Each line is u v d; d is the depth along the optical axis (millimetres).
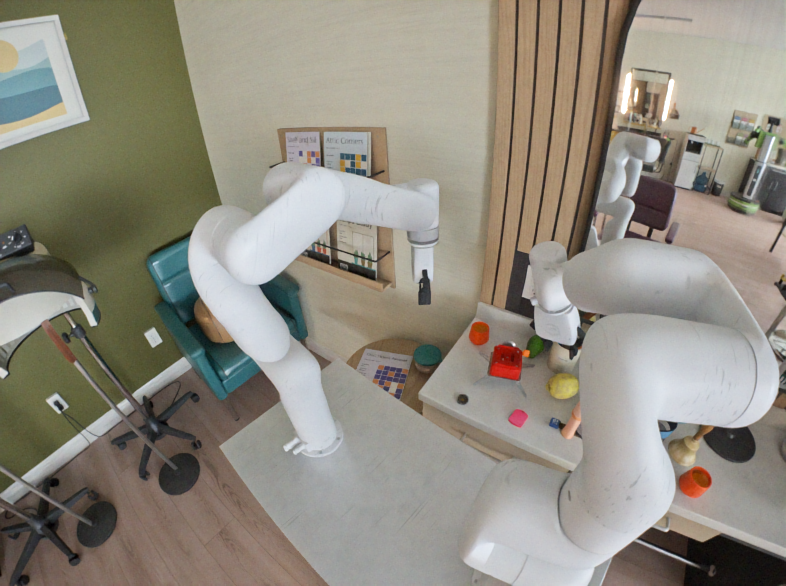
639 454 168
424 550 546
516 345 1022
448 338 1339
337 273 1423
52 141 1065
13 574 819
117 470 1416
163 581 997
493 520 269
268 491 660
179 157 1627
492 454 879
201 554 1116
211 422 1716
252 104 1312
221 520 1254
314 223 416
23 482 859
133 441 1579
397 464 710
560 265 535
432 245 752
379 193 546
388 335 1580
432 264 765
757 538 423
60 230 1215
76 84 1048
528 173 792
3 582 832
